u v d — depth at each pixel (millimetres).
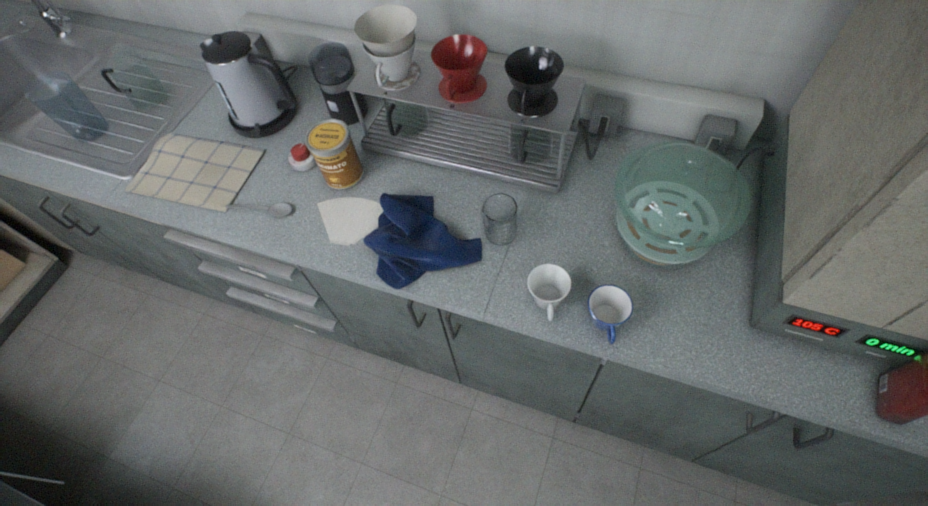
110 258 2031
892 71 650
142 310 2101
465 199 1150
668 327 952
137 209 1212
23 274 2104
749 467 1379
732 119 1095
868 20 766
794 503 1551
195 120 1364
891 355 838
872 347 838
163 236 1493
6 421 1890
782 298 823
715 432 1237
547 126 1012
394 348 1637
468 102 1064
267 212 1175
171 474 1743
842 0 886
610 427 1529
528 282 955
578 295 1002
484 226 1106
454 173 1193
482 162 1174
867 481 1154
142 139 1347
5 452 1828
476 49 1049
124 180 1266
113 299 2141
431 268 1050
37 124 1414
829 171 762
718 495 1579
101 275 2211
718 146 1087
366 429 1773
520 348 1219
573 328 966
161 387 1914
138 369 1961
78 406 1900
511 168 1156
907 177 559
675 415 1234
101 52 1563
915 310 717
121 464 1774
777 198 964
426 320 1289
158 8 1554
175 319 2066
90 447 1814
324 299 1452
